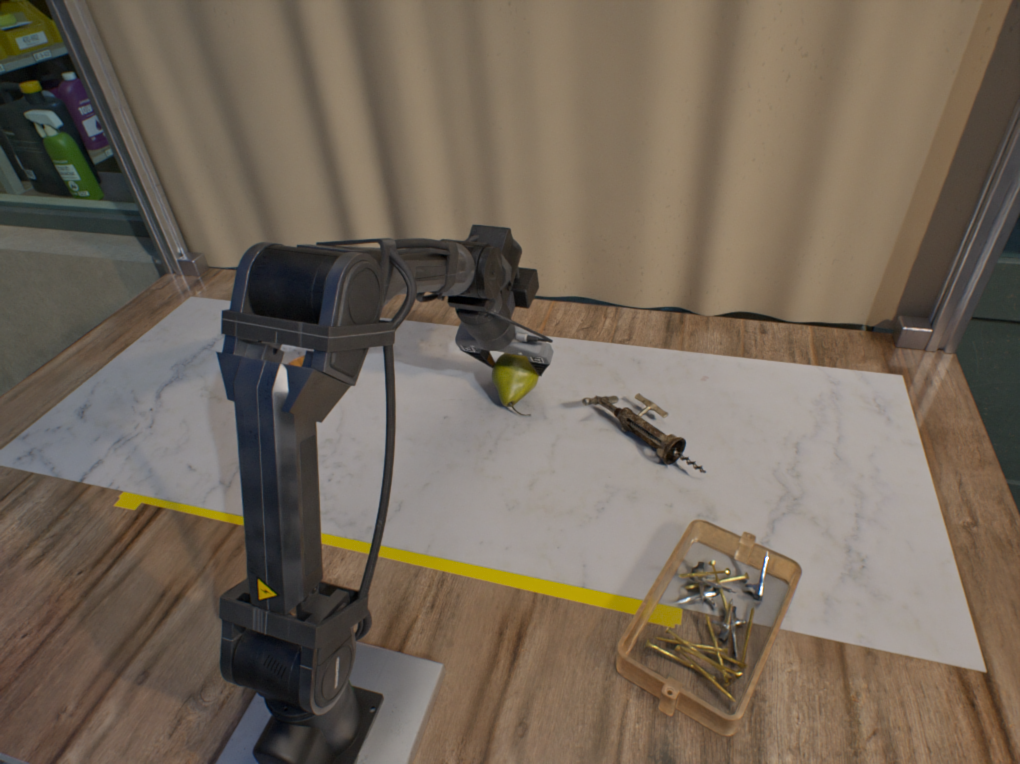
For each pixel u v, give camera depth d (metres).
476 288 0.683
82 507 0.837
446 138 1.043
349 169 1.118
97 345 1.137
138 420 0.966
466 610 0.686
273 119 1.098
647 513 0.769
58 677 0.656
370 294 0.449
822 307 1.037
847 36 0.805
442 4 0.918
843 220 0.945
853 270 0.988
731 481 0.800
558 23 0.893
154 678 0.649
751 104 0.878
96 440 0.937
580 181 1.027
